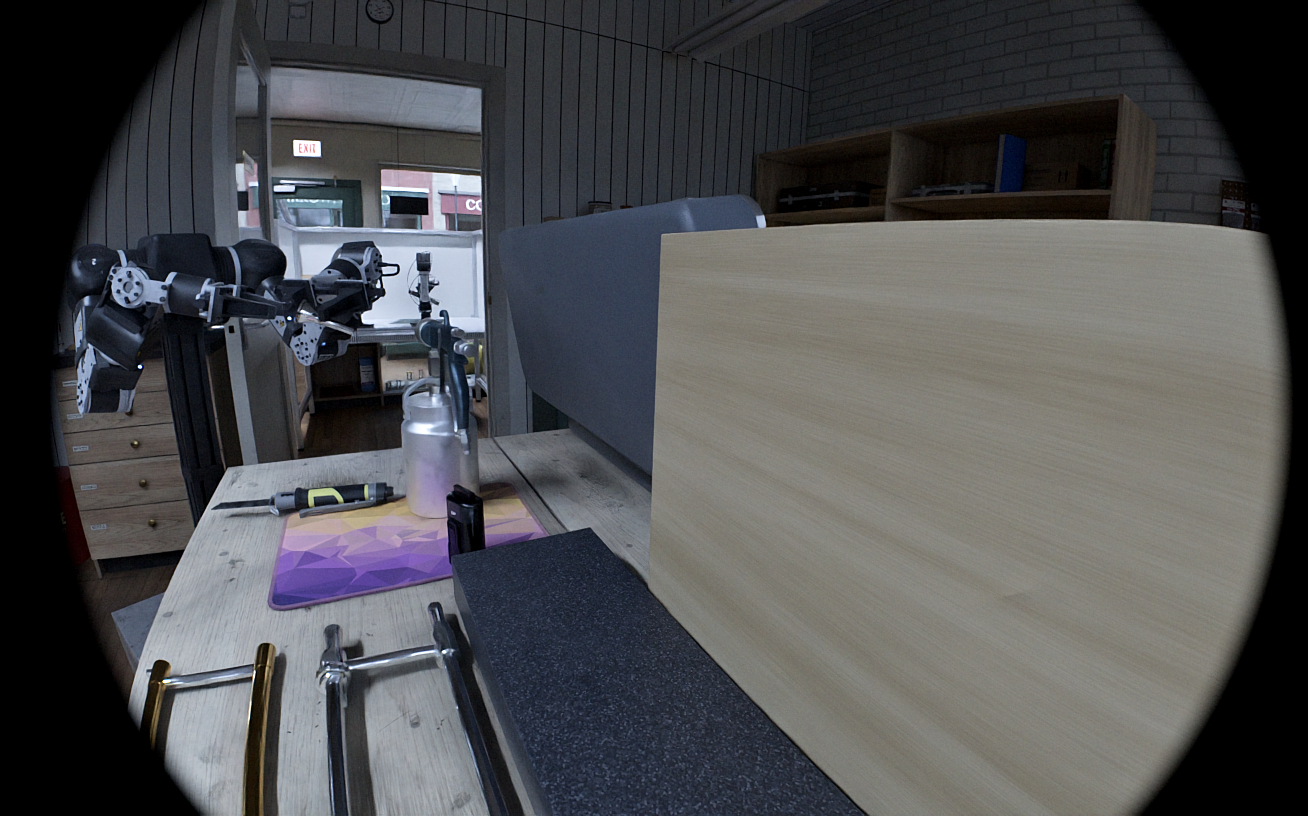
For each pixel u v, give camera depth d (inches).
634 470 33.26
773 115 132.11
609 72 109.17
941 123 89.08
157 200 75.40
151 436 69.10
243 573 21.33
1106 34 75.73
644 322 20.99
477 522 22.43
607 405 26.94
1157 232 6.11
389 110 213.92
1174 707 6.08
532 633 16.51
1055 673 7.68
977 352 8.54
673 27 113.50
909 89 111.08
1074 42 80.95
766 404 13.22
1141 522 6.59
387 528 26.08
